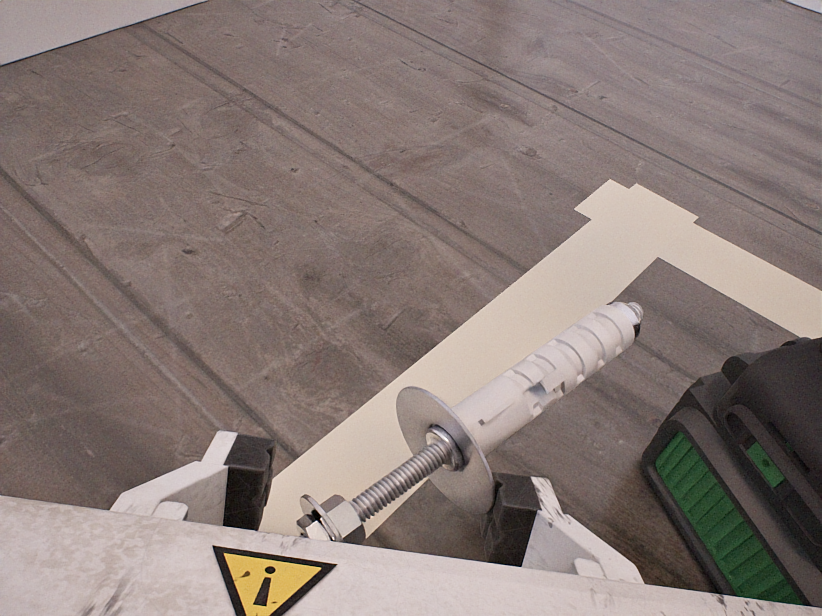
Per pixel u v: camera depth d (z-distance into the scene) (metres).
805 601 0.173
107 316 0.266
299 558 0.107
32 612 0.089
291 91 0.392
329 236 0.308
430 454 0.161
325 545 0.112
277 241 0.303
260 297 0.279
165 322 0.266
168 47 0.415
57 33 0.399
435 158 0.357
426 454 0.161
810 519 0.170
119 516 0.110
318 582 0.103
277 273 0.289
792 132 0.405
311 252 0.300
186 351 0.257
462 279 0.296
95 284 0.277
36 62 0.391
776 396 0.178
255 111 0.374
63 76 0.383
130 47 0.412
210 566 0.102
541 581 0.112
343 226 0.314
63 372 0.246
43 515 0.106
